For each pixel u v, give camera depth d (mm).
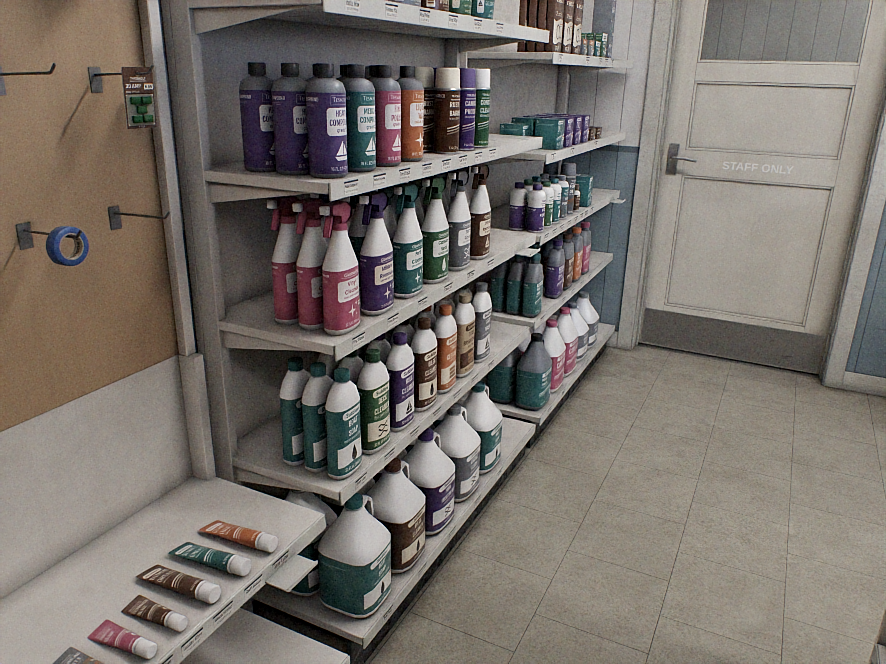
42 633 1137
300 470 1581
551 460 2643
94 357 1295
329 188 1277
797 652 1776
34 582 1249
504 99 2842
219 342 1525
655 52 3222
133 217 1320
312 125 1290
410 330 1849
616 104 3380
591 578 2027
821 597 1967
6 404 1156
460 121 1802
